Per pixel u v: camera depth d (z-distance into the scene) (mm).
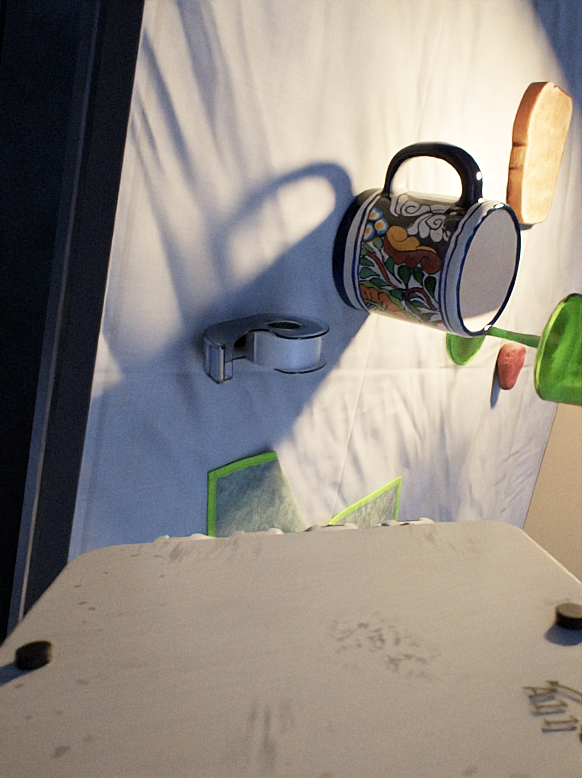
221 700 70
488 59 517
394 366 541
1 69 992
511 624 82
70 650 83
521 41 547
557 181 681
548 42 583
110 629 88
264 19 345
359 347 495
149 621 90
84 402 333
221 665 77
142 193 319
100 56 341
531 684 70
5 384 1134
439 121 491
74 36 1059
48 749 64
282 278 410
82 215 329
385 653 77
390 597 92
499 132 562
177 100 319
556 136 613
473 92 514
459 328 407
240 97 347
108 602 96
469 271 462
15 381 1146
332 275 447
